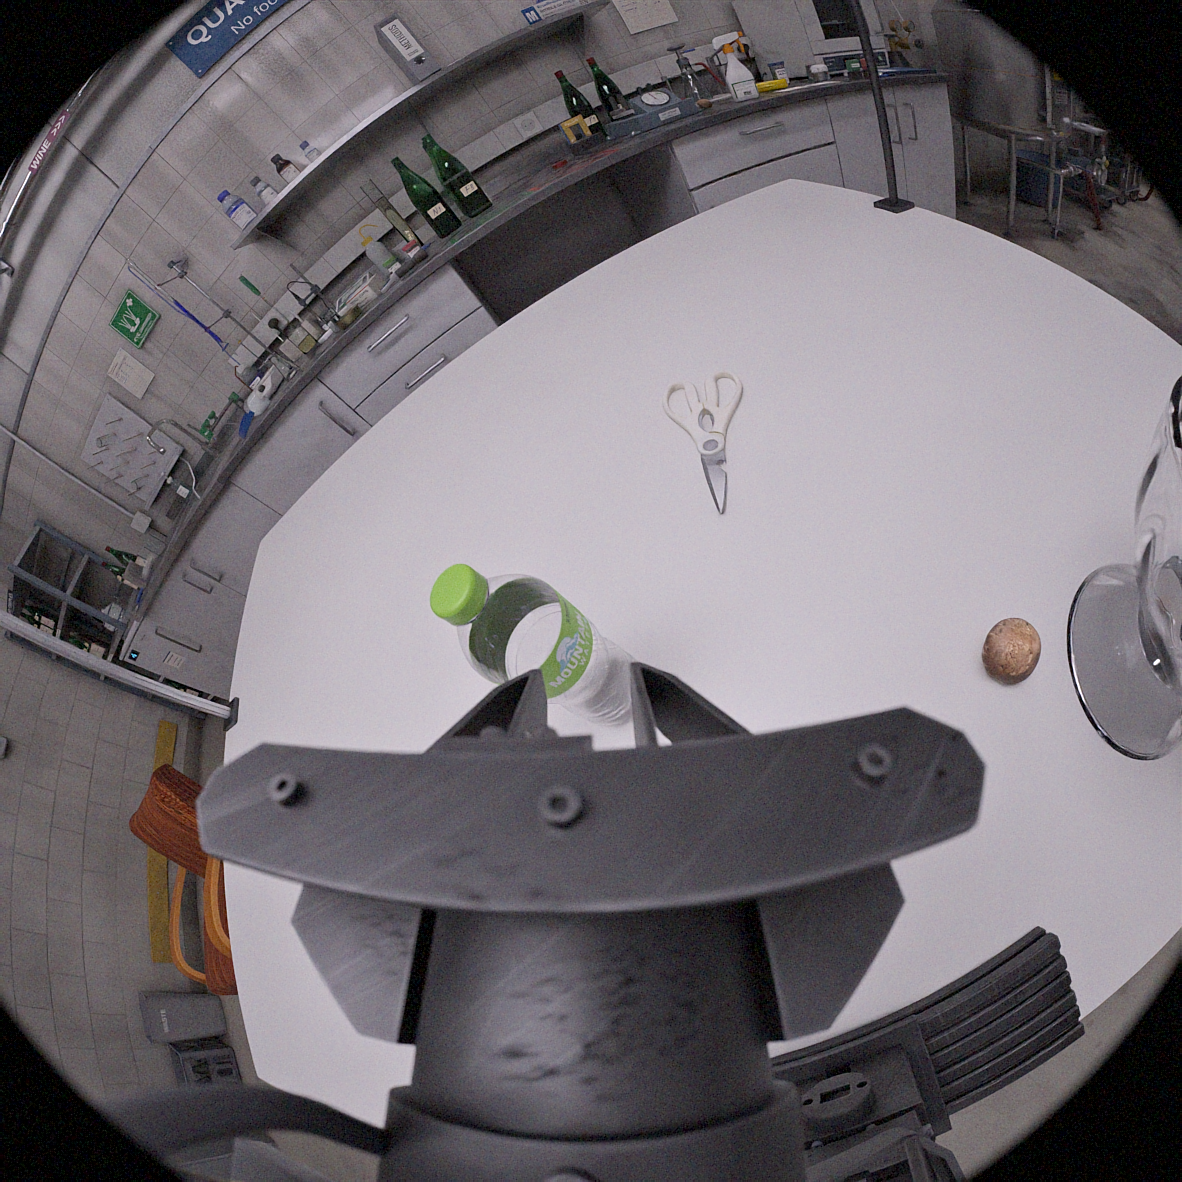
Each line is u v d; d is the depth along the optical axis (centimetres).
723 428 40.9
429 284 91.6
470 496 57.9
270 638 73.6
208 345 119.0
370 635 55.7
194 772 223.8
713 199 88.1
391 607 55.9
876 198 49.3
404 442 78.3
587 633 25.0
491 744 5.8
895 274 39.7
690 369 48.8
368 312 88.9
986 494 25.8
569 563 44.0
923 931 16.6
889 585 28.0
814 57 58.6
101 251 65.0
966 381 29.9
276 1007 34.8
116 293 80.9
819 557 31.8
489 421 65.2
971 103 56.6
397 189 104.8
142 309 92.1
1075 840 13.1
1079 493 20.5
